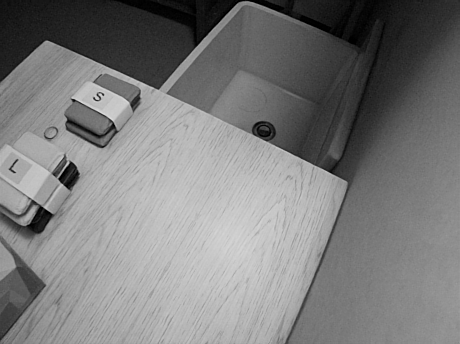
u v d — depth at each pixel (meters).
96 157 0.364
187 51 1.655
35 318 0.273
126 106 0.370
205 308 0.299
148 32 1.706
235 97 1.047
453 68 0.206
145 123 0.391
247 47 1.008
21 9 1.758
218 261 0.322
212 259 0.322
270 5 1.863
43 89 0.404
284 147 0.974
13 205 0.267
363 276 0.207
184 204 0.347
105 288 0.297
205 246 0.328
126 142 0.377
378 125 0.373
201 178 0.364
